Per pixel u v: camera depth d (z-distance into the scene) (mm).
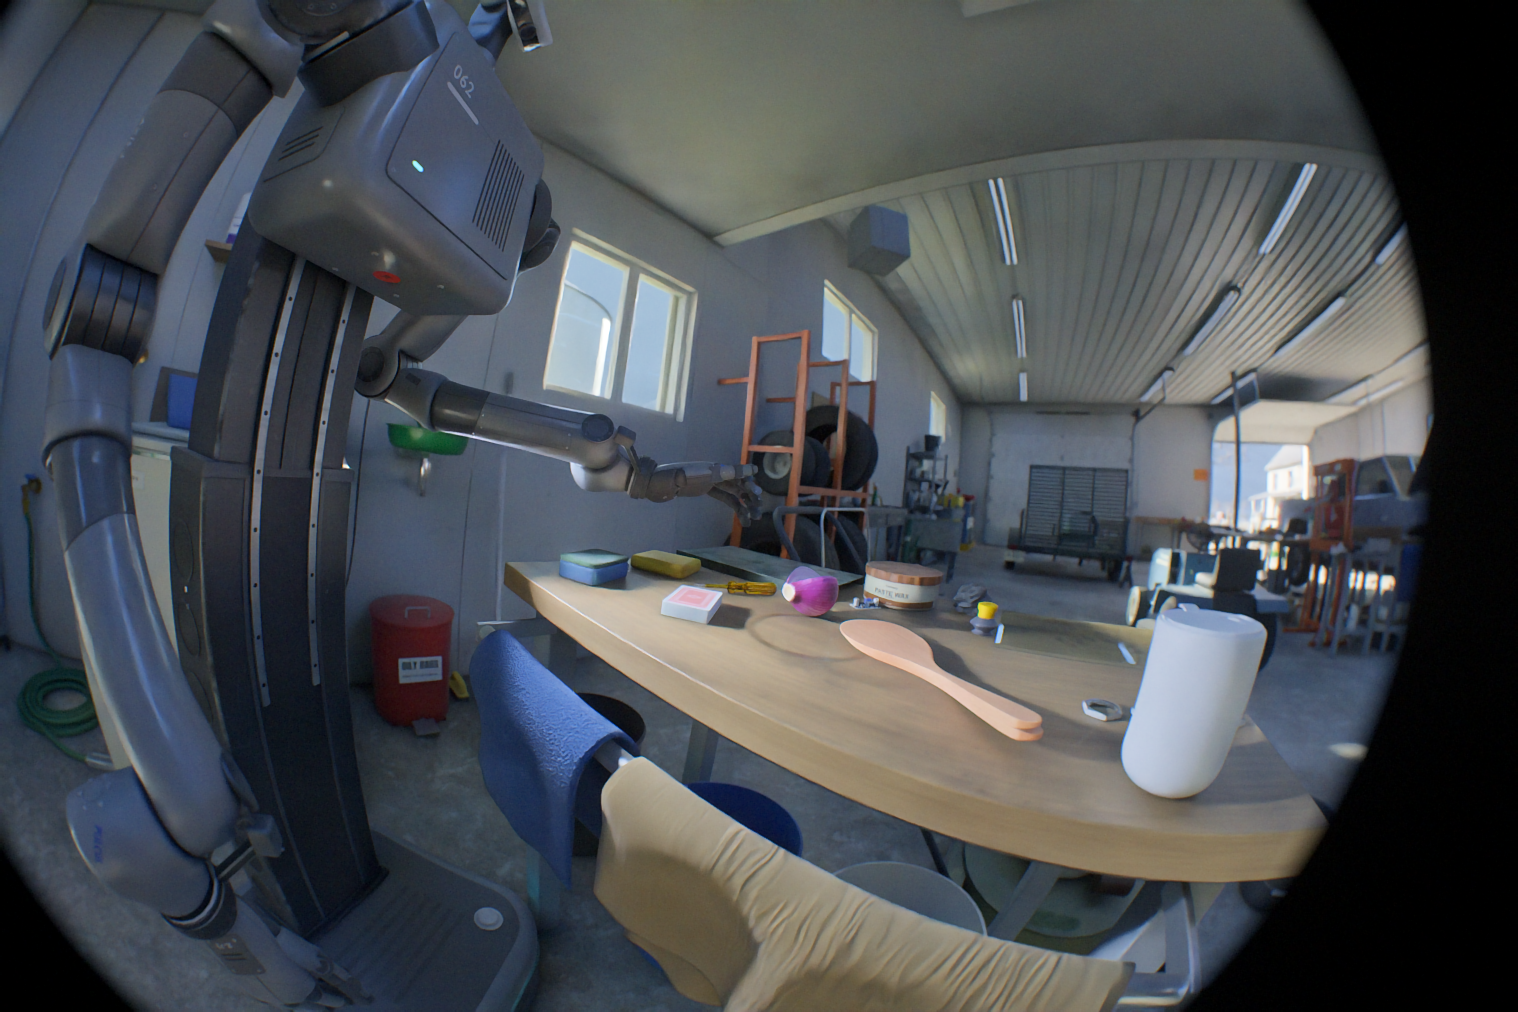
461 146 324
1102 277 3029
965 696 252
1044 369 6059
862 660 374
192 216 827
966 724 234
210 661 246
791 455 2312
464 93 304
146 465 466
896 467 5350
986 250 3457
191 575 255
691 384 2508
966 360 6719
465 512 1628
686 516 2506
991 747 197
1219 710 69
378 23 198
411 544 1472
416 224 300
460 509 1613
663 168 1957
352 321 440
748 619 495
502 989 259
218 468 275
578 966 436
